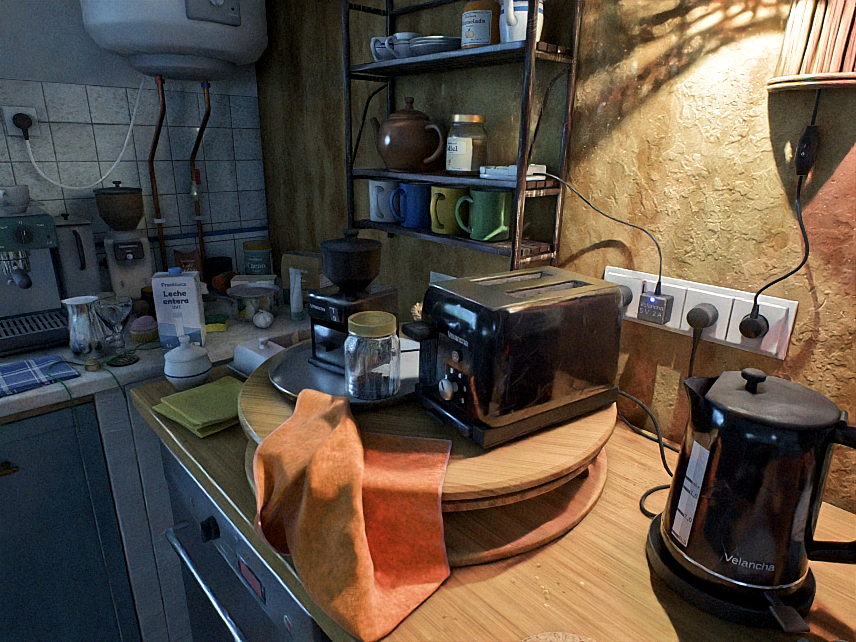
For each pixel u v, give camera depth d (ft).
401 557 2.079
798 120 2.372
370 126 4.539
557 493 2.519
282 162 5.733
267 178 6.049
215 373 3.880
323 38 4.766
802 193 2.416
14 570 3.631
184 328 4.051
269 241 5.743
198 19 3.953
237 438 3.043
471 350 2.152
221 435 3.071
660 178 2.863
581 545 2.278
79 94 4.755
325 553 2.000
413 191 3.812
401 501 2.023
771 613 1.873
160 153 5.312
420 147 3.677
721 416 1.851
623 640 1.844
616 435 3.148
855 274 2.336
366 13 4.288
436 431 2.405
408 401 2.678
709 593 1.981
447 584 2.064
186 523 3.520
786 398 1.866
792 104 2.376
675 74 2.703
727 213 2.659
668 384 3.066
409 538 2.086
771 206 2.515
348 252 2.743
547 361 2.259
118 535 4.034
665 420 3.124
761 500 1.810
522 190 2.985
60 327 4.053
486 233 3.393
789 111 2.390
